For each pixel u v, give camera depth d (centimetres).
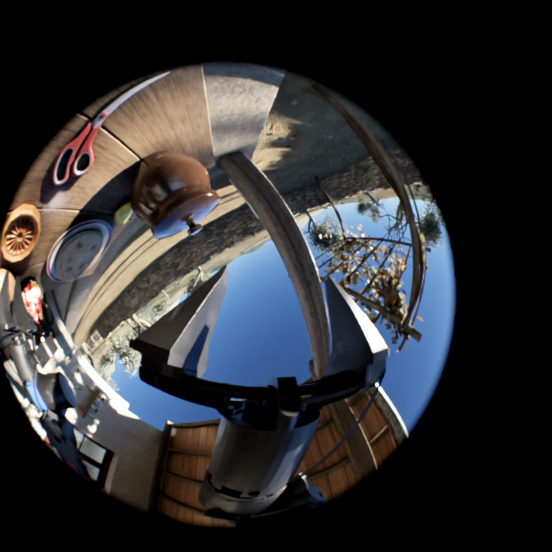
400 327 34.9
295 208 433.8
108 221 22.8
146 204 15.2
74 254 15.3
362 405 32.2
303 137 54.3
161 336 5.7
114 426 60.0
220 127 17.6
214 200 19.2
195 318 6.9
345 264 223.7
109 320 580.1
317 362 72.1
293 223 48.1
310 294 56.8
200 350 8.3
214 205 21.3
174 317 6.7
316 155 101.6
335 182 237.7
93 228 18.2
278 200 45.4
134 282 505.3
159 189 13.8
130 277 387.8
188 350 6.7
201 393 6.5
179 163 12.6
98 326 596.5
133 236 174.8
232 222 461.1
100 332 608.9
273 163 141.8
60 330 47.9
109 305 466.4
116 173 10.8
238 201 323.3
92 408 49.1
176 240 385.8
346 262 231.6
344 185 206.7
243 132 22.2
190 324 6.5
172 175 13.1
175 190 14.7
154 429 113.2
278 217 47.7
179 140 11.8
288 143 76.1
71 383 45.6
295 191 409.3
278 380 5.3
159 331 5.9
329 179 254.0
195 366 7.8
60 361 32.6
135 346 5.3
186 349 6.5
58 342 39.2
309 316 61.2
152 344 5.3
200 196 15.8
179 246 482.1
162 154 12.0
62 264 12.5
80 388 55.5
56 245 8.3
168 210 15.3
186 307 7.2
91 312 296.1
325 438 33.9
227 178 163.4
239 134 23.4
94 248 22.2
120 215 22.3
